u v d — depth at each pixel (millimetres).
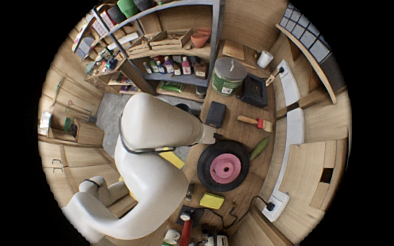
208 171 334
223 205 334
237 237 227
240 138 396
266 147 376
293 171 121
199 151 398
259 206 291
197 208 328
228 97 438
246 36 447
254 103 395
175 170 94
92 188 127
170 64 795
